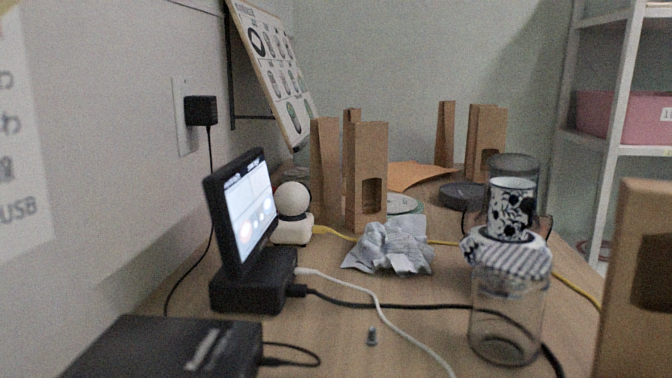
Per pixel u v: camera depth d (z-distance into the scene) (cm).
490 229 59.0
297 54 151.1
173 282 61.5
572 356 46.5
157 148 60.3
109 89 49.2
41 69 39.2
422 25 145.0
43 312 40.4
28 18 37.6
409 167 123.9
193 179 72.4
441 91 150.3
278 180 116.9
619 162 151.6
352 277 63.5
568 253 72.4
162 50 60.8
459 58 146.9
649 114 114.1
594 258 122.6
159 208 61.4
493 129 107.1
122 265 52.9
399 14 144.7
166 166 63.0
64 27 41.9
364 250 67.3
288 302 56.6
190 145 69.5
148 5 56.8
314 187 83.3
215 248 73.0
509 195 56.0
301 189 73.0
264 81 83.0
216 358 38.2
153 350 39.2
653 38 140.0
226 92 86.6
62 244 42.6
